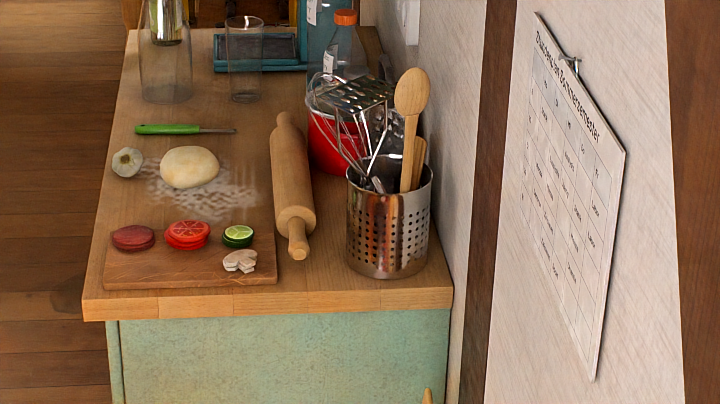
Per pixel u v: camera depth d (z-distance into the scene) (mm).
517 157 1307
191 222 1790
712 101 763
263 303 1697
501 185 1389
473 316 1575
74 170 3907
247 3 3922
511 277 1353
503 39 1352
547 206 1158
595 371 1023
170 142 2088
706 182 777
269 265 1731
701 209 787
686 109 808
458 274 1685
